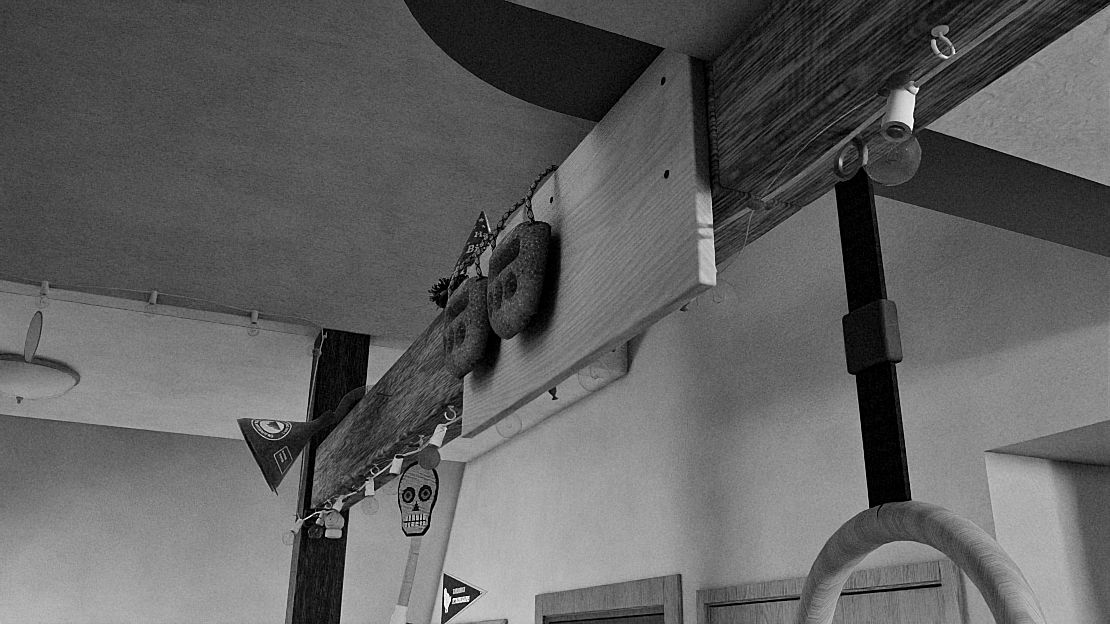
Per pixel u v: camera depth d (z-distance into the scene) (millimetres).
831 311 2357
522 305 1118
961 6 610
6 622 4331
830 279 2381
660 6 825
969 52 657
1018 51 654
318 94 3209
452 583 4845
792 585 2308
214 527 4574
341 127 3204
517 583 4023
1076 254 1717
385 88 3329
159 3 3073
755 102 815
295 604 2641
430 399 1669
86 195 2772
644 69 1000
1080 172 1091
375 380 3489
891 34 660
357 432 2248
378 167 3213
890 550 2039
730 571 2585
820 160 736
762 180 838
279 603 4781
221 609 4682
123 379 3522
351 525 4820
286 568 4751
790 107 764
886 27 666
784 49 785
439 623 4946
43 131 2779
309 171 3101
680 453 2935
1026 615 533
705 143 876
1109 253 1428
